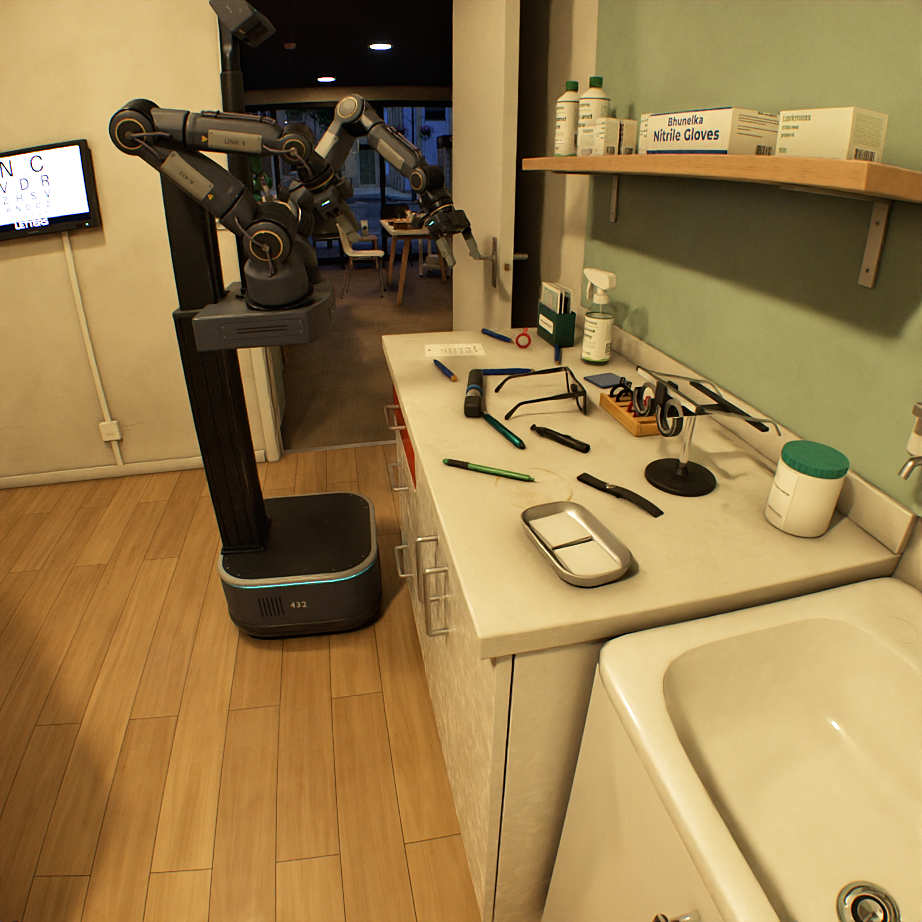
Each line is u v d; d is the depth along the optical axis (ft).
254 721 4.683
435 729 4.682
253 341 4.098
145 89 6.171
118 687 4.896
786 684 2.026
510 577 2.065
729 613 1.975
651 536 2.290
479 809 2.619
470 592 1.991
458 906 3.393
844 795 1.749
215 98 6.438
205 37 6.053
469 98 6.050
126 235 6.954
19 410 7.634
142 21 5.767
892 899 1.403
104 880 3.327
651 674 1.739
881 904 1.399
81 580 6.232
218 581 6.330
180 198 3.984
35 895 3.133
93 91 6.010
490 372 3.978
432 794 4.145
